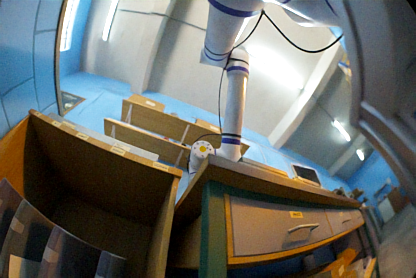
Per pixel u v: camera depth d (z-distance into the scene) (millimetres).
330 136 2602
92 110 1306
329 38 1304
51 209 456
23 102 247
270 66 1869
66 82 1441
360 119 83
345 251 734
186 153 1181
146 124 1411
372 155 2875
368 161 3035
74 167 430
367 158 3076
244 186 312
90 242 506
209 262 163
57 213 491
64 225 475
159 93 2258
